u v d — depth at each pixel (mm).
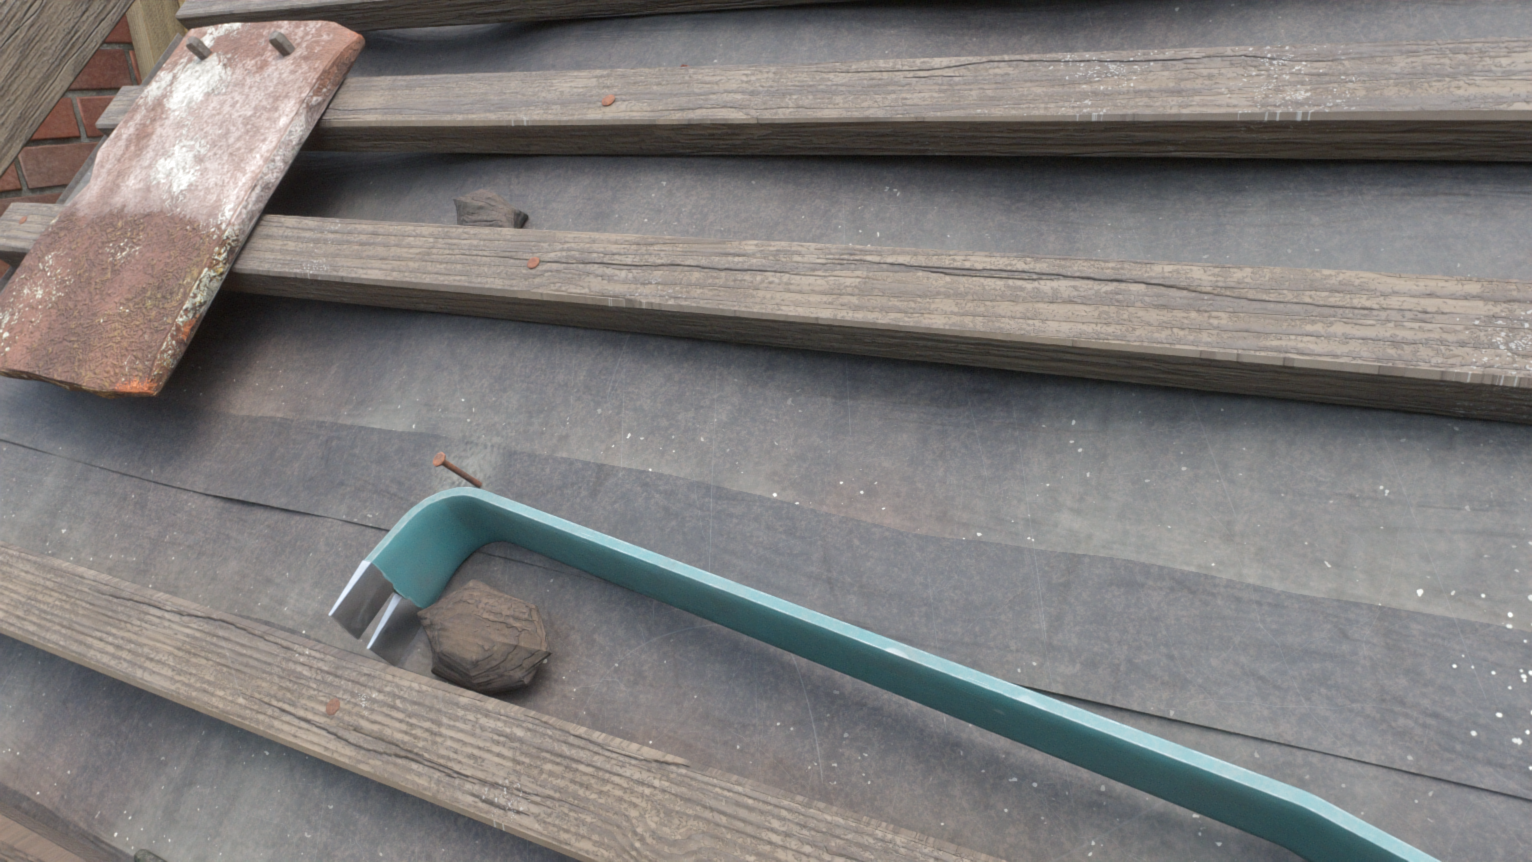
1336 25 383
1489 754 256
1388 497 295
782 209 436
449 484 419
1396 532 289
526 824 308
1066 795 293
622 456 397
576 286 414
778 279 379
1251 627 293
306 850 360
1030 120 377
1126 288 327
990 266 349
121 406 541
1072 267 338
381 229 477
